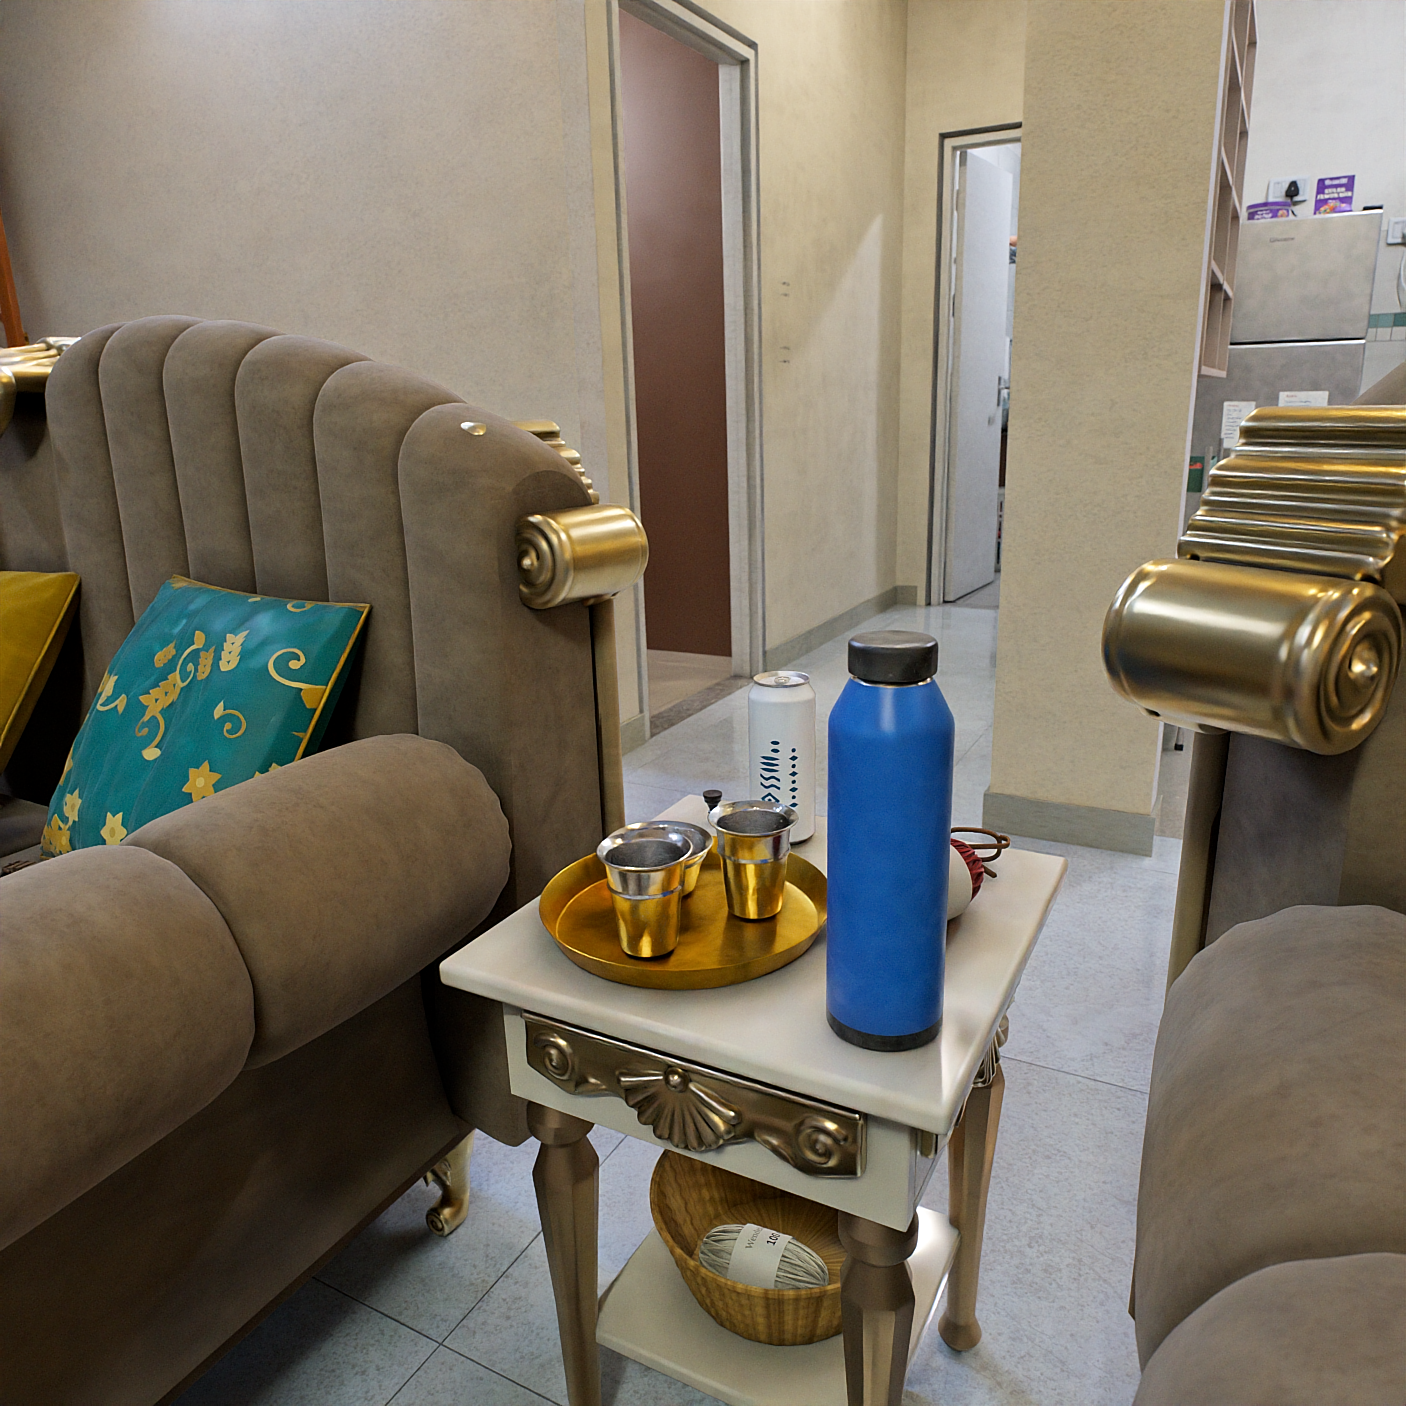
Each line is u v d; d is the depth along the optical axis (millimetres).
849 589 4595
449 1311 1183
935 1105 652
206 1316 913
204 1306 913
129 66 3150
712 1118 764
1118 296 2040
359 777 907
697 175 3745
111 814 1112
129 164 3258
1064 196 2039
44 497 1494
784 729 997
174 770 1080
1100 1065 1583
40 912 672
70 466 1411
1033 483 2209
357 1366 1116
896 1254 747
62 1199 650
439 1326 1164
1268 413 641
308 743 1104
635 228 3914
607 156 2686
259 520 1219
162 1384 872
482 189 2667
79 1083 632
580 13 2526
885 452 4817
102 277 3457
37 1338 797
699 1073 763
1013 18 4278
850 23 3947
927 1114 652
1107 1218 1287
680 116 3717
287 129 2920
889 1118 667
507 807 1075
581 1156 907
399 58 2684
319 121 2859
